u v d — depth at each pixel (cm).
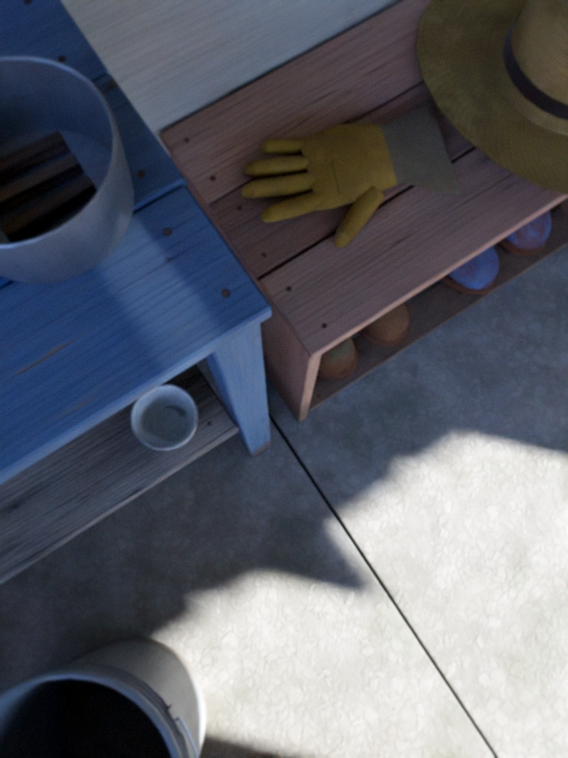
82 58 48.3
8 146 45.7
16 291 43.5
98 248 41.7
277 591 112.3
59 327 42.8
